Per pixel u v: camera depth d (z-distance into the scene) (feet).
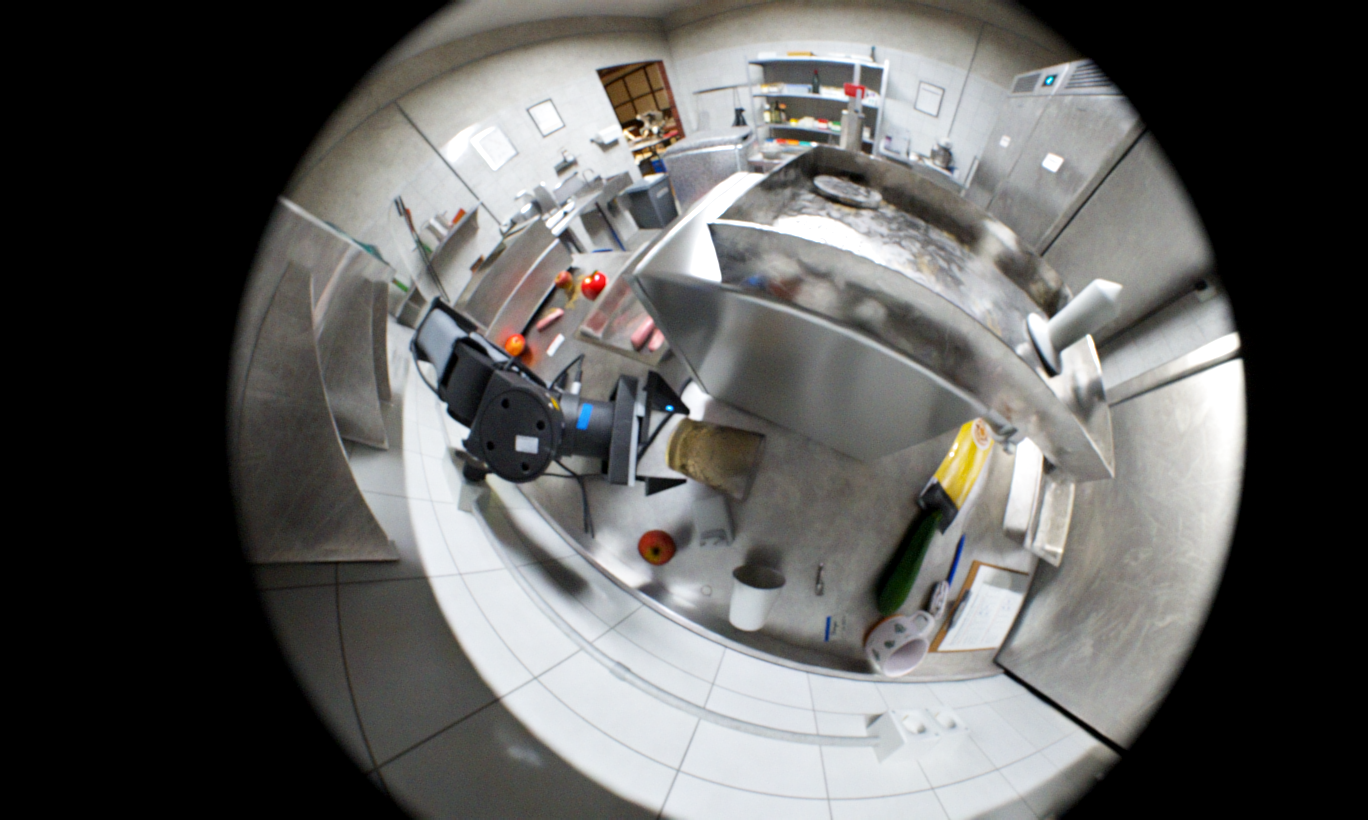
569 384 1.665
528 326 2.016
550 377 1.726
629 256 1.986
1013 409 0.262
